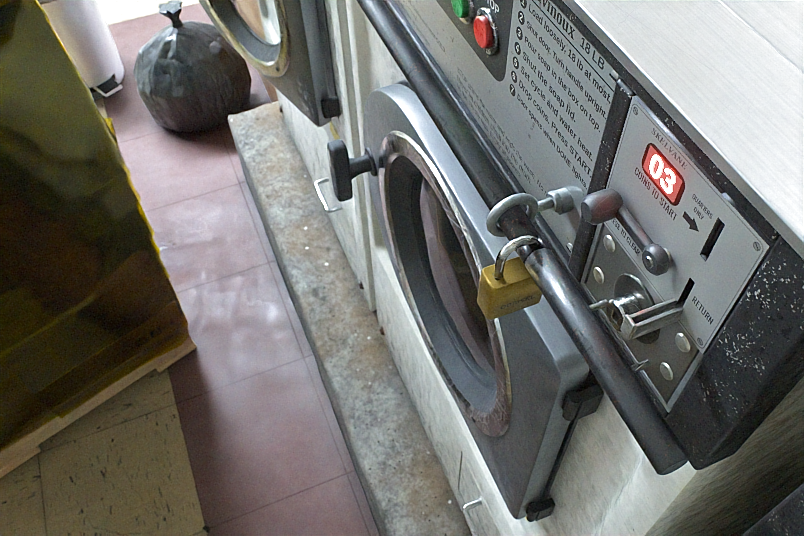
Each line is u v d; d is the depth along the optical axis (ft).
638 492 1.713
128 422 5.324
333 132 4.238
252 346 5.686
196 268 6.153
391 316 4.160
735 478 1.708
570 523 2.417
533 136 1.654
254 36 4.165
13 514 4.938
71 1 6.657
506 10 1.578
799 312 0.988
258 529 4.844
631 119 1.220
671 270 1.253
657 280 1.307
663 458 1.218
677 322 1.302
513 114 1.719
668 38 1.181
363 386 4.586
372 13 1.989
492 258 1.947
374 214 3.736
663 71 1.132
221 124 7.213
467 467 3.508
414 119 2.270
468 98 1.959
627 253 1.376
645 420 1.254
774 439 1.530
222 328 5.791
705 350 1.237
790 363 1.064
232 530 4.844
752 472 1.737
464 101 1.995
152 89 6.660
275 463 5.115
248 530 4.842
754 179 0.993
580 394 1.807
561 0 1.311
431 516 4.093
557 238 1.709
